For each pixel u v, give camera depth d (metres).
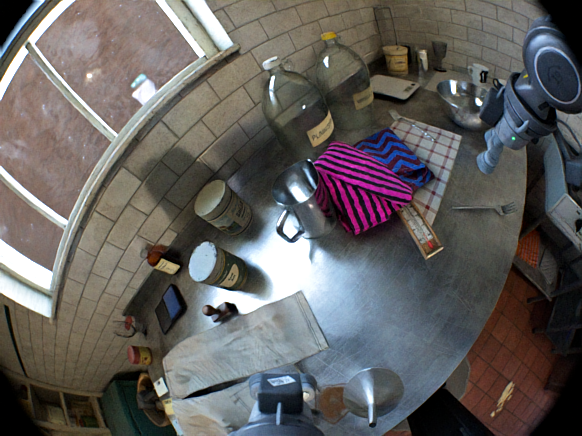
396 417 0.155
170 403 0.296
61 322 0.278
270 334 0.324
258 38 0.366
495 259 0.207
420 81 0.531
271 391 0.088
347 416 0.192
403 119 0.461
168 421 0.363
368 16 0.479
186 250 0.574
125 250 0.435
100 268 0.385
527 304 0.409
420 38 0.496
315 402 0.229
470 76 0.429
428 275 0.271
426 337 0.219
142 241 0.465
